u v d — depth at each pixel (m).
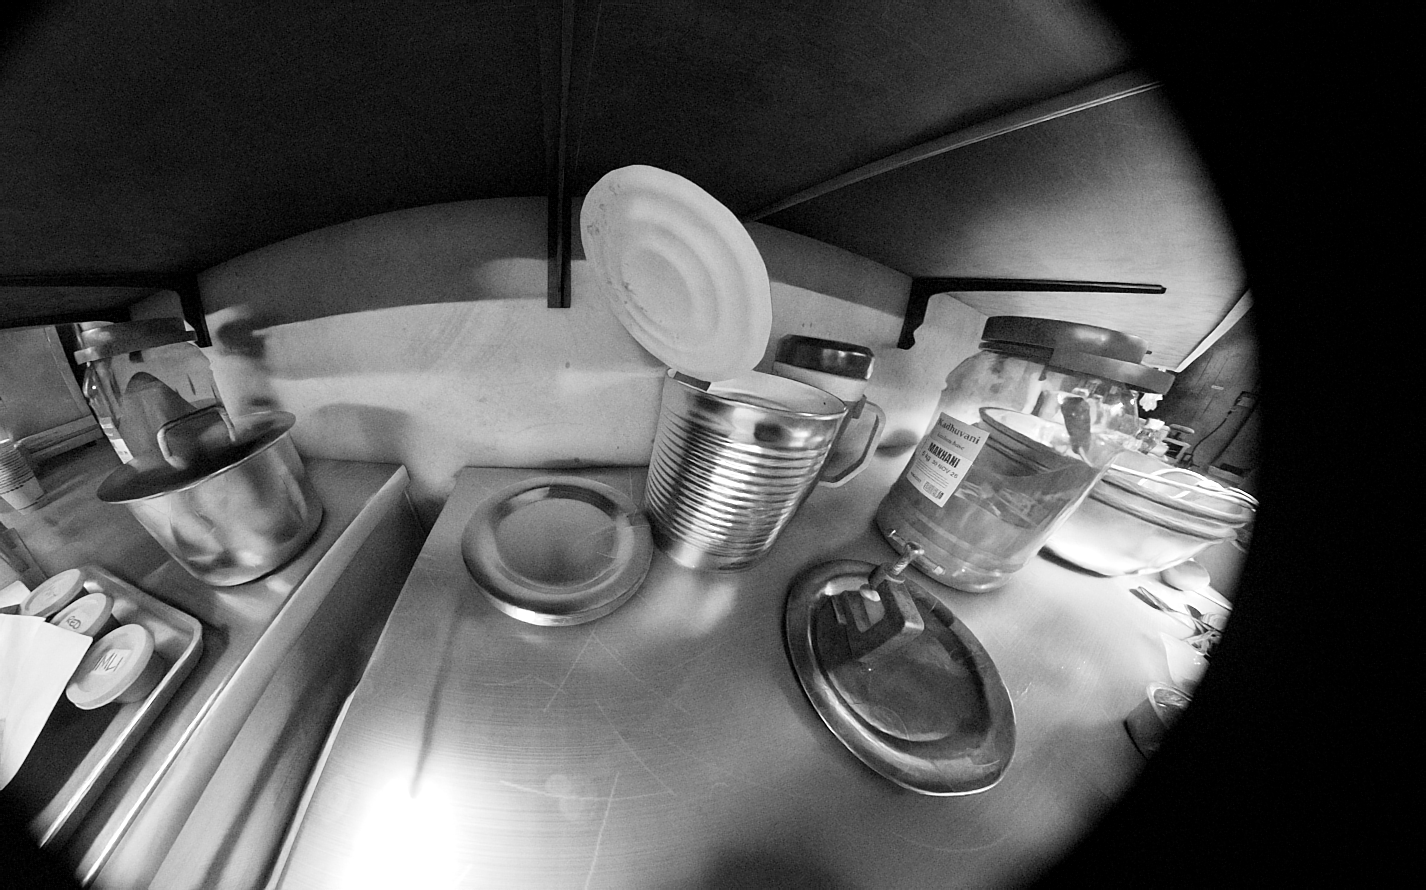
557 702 0.110
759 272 0.078
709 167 0.153
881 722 0.055
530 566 0.195
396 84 0.071
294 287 0.263
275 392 0.325
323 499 0.276
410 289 0.278
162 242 0.119
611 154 0.154
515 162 0.167
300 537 0.195
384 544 0.312
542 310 0.294
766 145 0.109
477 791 0.060
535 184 0.209
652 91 0.085
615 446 0.371
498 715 0.101
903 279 0.252
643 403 0.344
